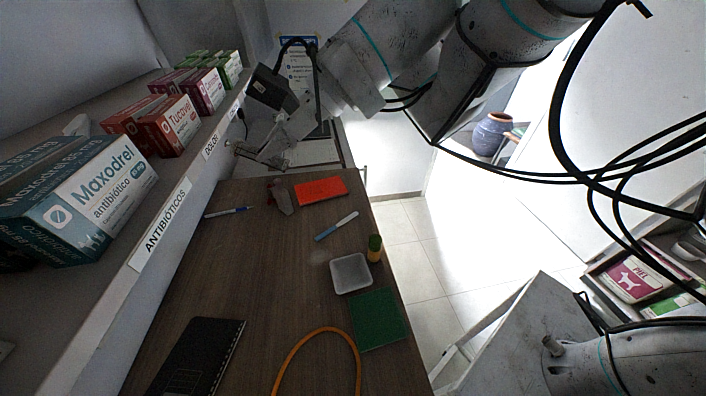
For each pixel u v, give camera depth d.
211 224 0.657
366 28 0.264
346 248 0.611
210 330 0.445
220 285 0.519
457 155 0.352
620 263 1.300
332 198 0.764
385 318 0.467
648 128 1.237
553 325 0.477
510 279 1.511
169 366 0.399
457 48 0.252
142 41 0.529
